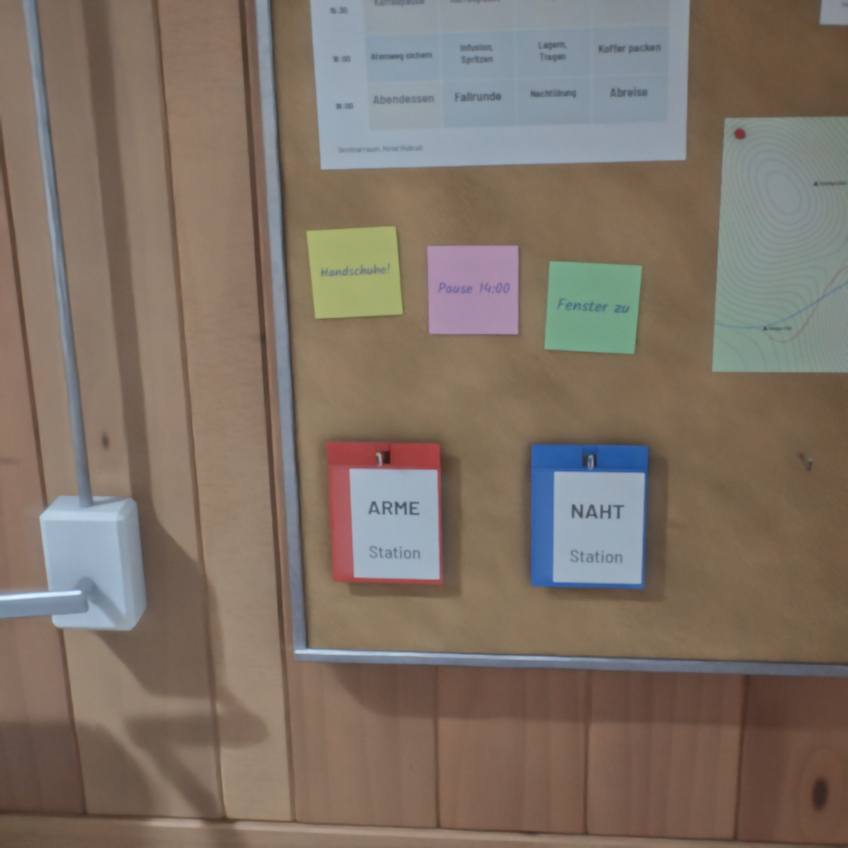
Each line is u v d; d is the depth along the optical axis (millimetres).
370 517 1194
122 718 1341
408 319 1142
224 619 1293
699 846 1316
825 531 1167
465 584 1217
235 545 1266
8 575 1301
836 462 1145
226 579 1279
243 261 1175
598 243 1104
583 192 1092
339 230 1121
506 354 1143
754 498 1163
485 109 1078
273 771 1344
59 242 1150
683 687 1268
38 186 1171
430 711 1304
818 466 1148
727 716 1273
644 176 1083
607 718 1287
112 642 1314
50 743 1359
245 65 1122
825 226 1081
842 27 1032
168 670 1318
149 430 1236
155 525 1267
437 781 1332
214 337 1201
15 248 1195
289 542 1217
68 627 1259
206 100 1132
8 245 1192
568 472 1162
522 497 1184
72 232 1182
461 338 1142
